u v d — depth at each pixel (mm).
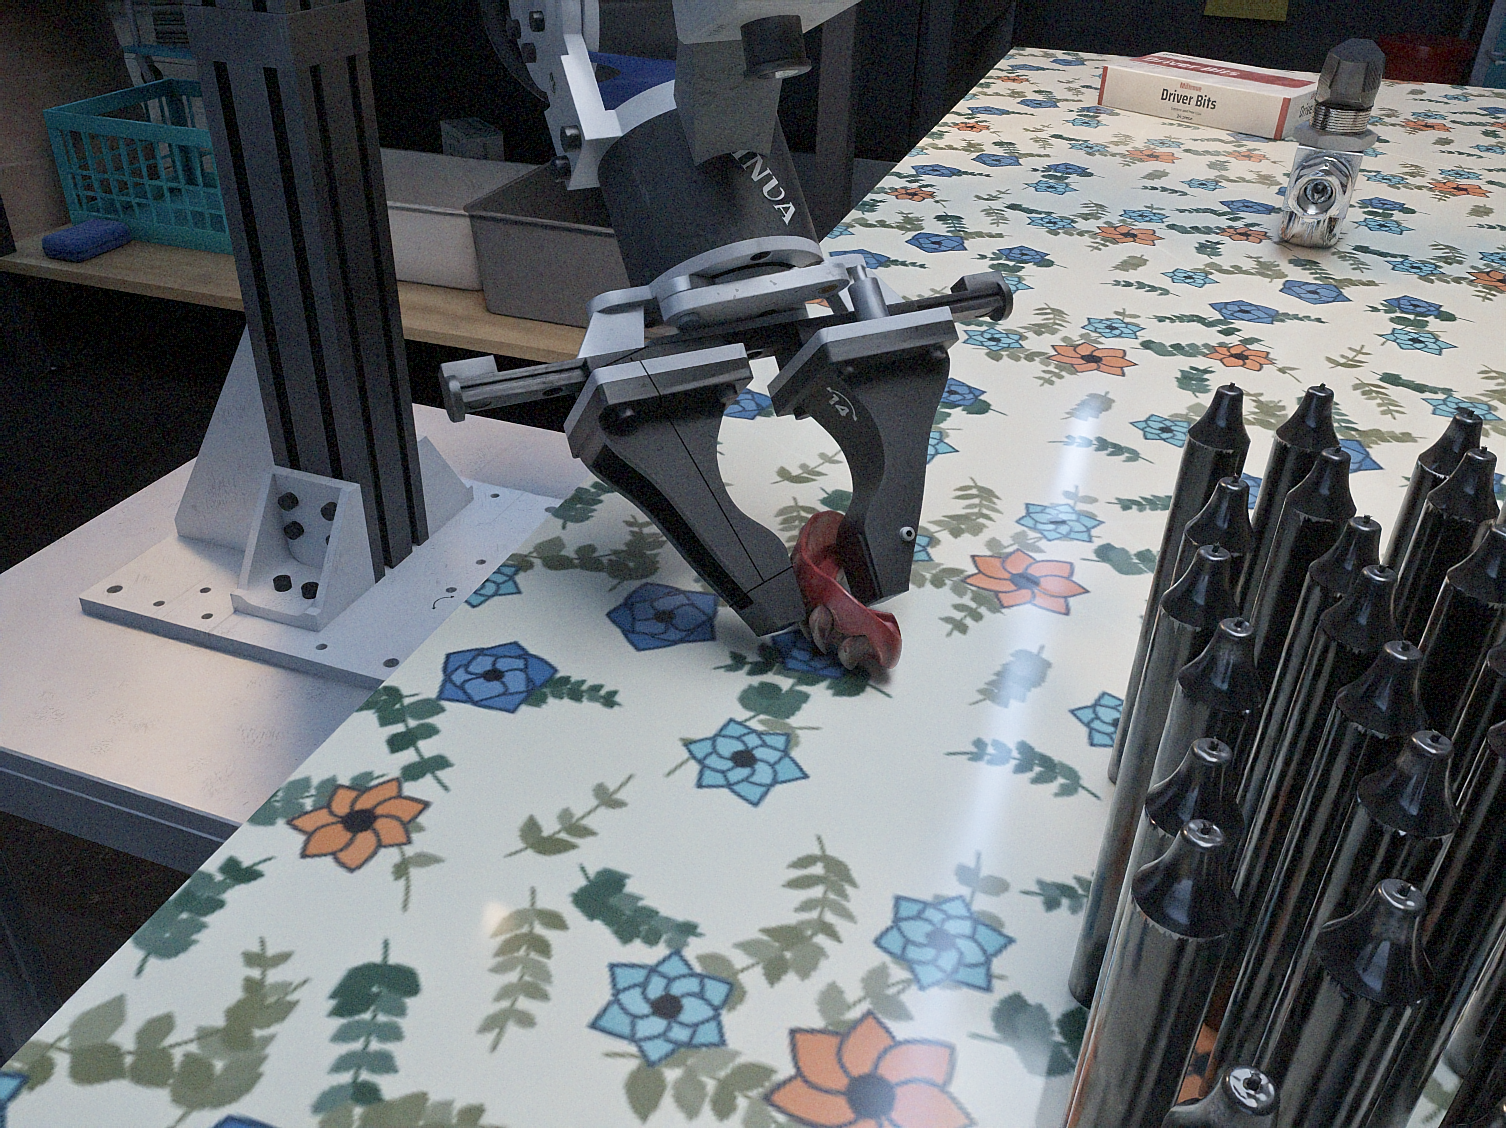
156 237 2104
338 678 702
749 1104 233
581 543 401
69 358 2232
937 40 1997
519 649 352
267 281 682
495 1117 229
